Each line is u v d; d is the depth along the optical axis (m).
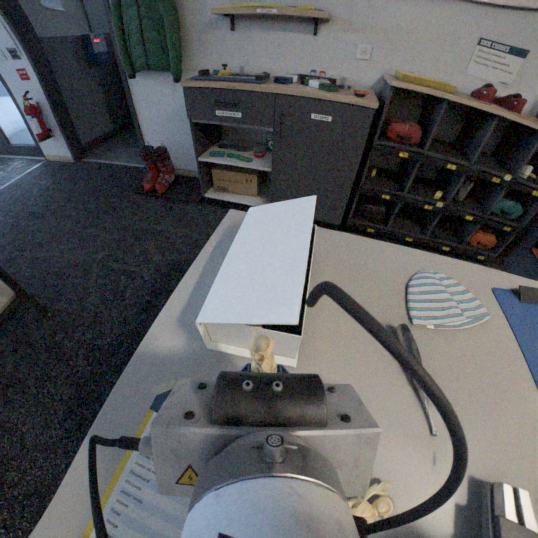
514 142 1.157
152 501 0.235
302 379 0.144
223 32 1.280
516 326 0.430
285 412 0.127
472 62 1.067
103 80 2.452
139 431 0.286
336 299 0.064
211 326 0.336
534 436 0.292
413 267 0.529
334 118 1.160
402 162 1.572
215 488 0.082
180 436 0.117
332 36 1.185
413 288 0.470
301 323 0.349
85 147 2.547
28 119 1.861
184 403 0.138
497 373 0.365
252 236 0.401
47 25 1.658
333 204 1.545
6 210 1.751
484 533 0.216
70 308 1.184
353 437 0.124
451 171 1.391
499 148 1.294
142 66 1.432
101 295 1.258
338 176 1.393
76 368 0.980
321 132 1.230
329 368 0.365
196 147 1.504
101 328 1.127
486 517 0.223
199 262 0.496
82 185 2.038
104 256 1.455
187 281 0.461
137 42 1.301
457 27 0.976
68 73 2.009
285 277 0.308
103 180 2.105
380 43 1.150
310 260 0.426
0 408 0.804
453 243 1.597
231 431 0.119
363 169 1.441
